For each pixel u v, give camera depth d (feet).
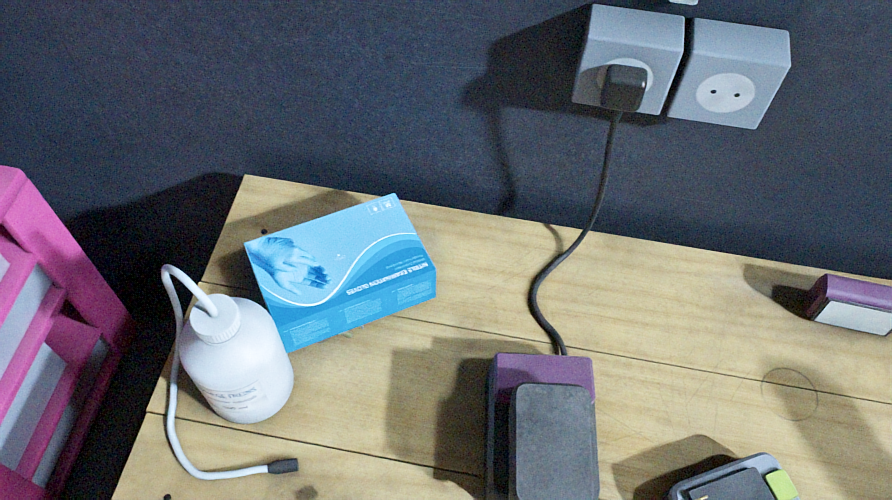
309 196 3.093
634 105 2.223
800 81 2.325
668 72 2.197
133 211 3.809
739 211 2.908
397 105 2.765
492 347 2.750
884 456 2.560
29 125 3.331
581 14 2.268
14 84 3.098
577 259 2.953
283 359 2.470
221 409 2.466
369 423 2.595
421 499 2.465
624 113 2.582
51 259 3.149
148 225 3.904
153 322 4.050
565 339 2.773
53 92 3.094
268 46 2.634
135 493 2.462
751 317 2.831
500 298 2.858
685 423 2.610
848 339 2.788
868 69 2.240
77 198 3.804
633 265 2.942
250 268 2.911
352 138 2.978
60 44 2.833
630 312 2.835
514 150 2.855
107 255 4.298
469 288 2.879
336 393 2.650
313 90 2.783
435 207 3.073
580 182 2.942
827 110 2.402
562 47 2.389
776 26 2.174
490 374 2.562
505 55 2.462
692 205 2.931
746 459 2.400
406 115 2.803
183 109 3.026
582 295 2.870
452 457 2.537
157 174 3.472
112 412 3.786
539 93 2.578
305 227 2.759
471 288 2.879
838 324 2.779
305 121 2.944
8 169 2.857
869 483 2.511
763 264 2.953
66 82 3.021
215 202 3.585
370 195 3.100
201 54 2.733
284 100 2.862
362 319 2.705
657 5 2.191
